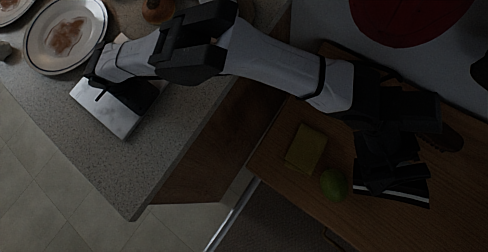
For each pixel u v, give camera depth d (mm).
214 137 806
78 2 878
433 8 382
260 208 1337
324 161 693
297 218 1289
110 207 1455
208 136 758
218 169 1033
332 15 747
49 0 924
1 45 823
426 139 644
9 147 1707
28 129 1740
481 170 630
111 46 569
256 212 1332
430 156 651
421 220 606
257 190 1375
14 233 1481
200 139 716
